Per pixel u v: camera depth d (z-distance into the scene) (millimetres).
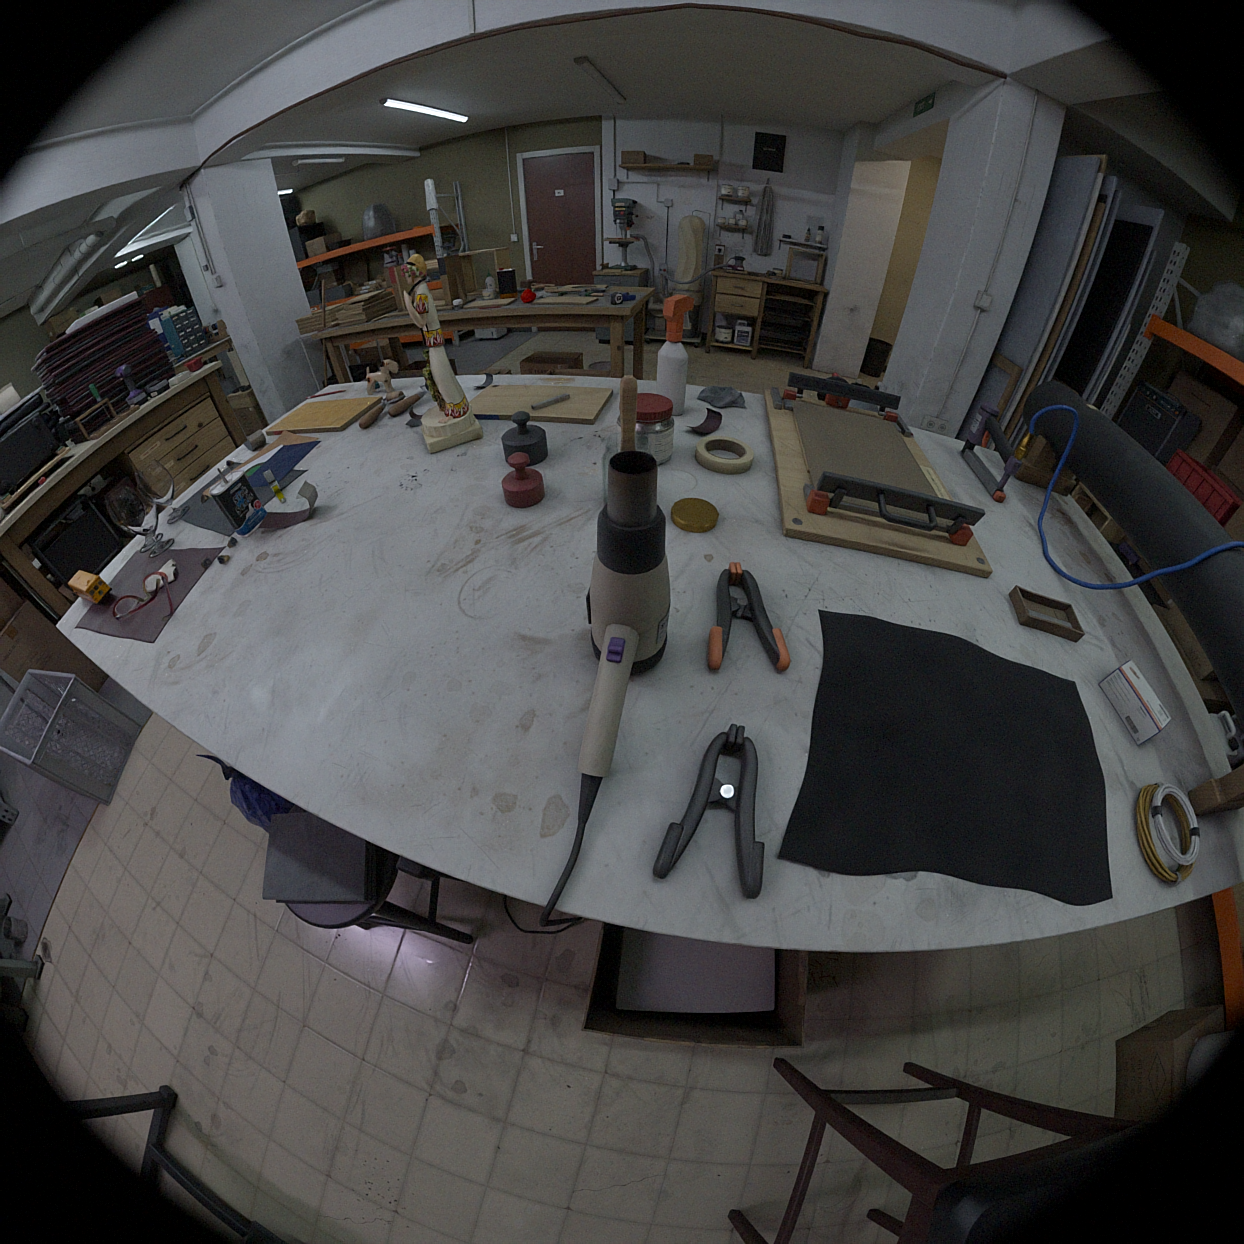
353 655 463
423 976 789
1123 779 316
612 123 2648
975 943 246
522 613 509
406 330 2272
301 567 570
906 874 300
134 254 2086
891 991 733
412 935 857
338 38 788
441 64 1113
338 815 337
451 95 1734
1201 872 200
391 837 329
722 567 563
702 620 503
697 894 306
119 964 557
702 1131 549
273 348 2479
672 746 398
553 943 874
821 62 1160
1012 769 353
